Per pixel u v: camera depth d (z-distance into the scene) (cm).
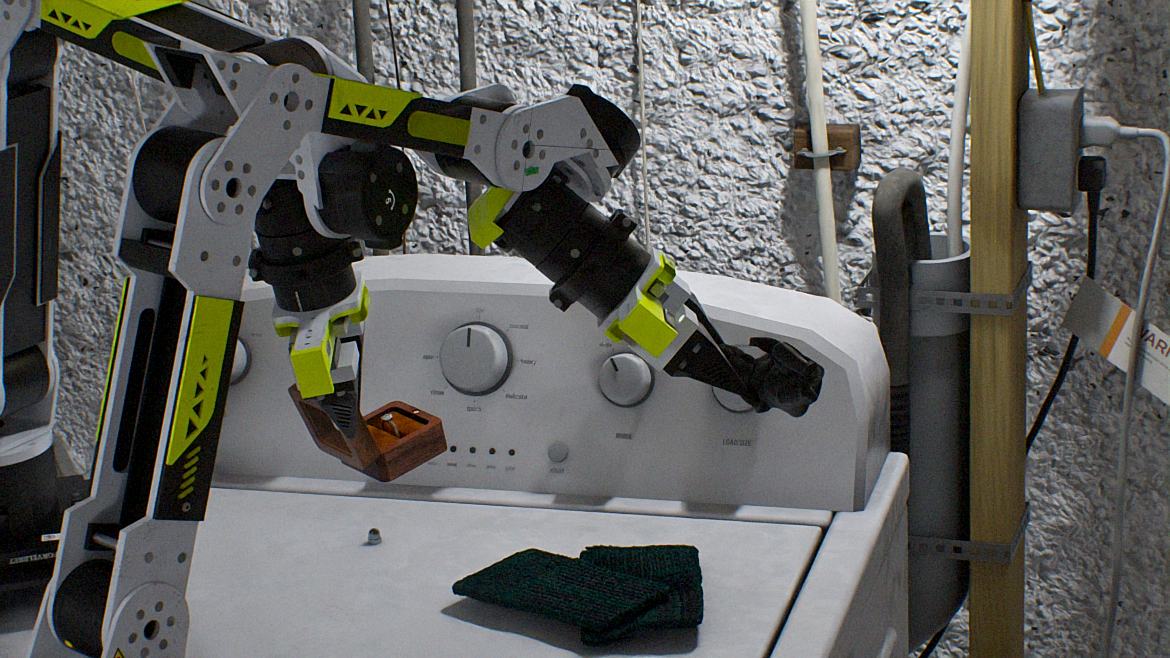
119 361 153.0
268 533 207.9
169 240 153.5
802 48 259.1
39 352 194.8
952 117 237.0
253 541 206.4
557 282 173.8
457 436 215.7
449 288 217.0
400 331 217.8
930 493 241.2
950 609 246.3
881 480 212.8
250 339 221.2
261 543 206.0
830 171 262.7
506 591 190.7
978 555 240.1
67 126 290.3
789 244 266.9
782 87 261.2
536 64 269.5
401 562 201.1
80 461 303.2
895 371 233.8
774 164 264.8
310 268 172.5
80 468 303.1
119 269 293.8
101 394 299.3
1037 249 258.4
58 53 185.1
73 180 292.4
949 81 255.5
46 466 196.7
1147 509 263.0
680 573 192.7
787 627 187.1
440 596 194.8
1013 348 234.1
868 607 201.5
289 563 201.9
